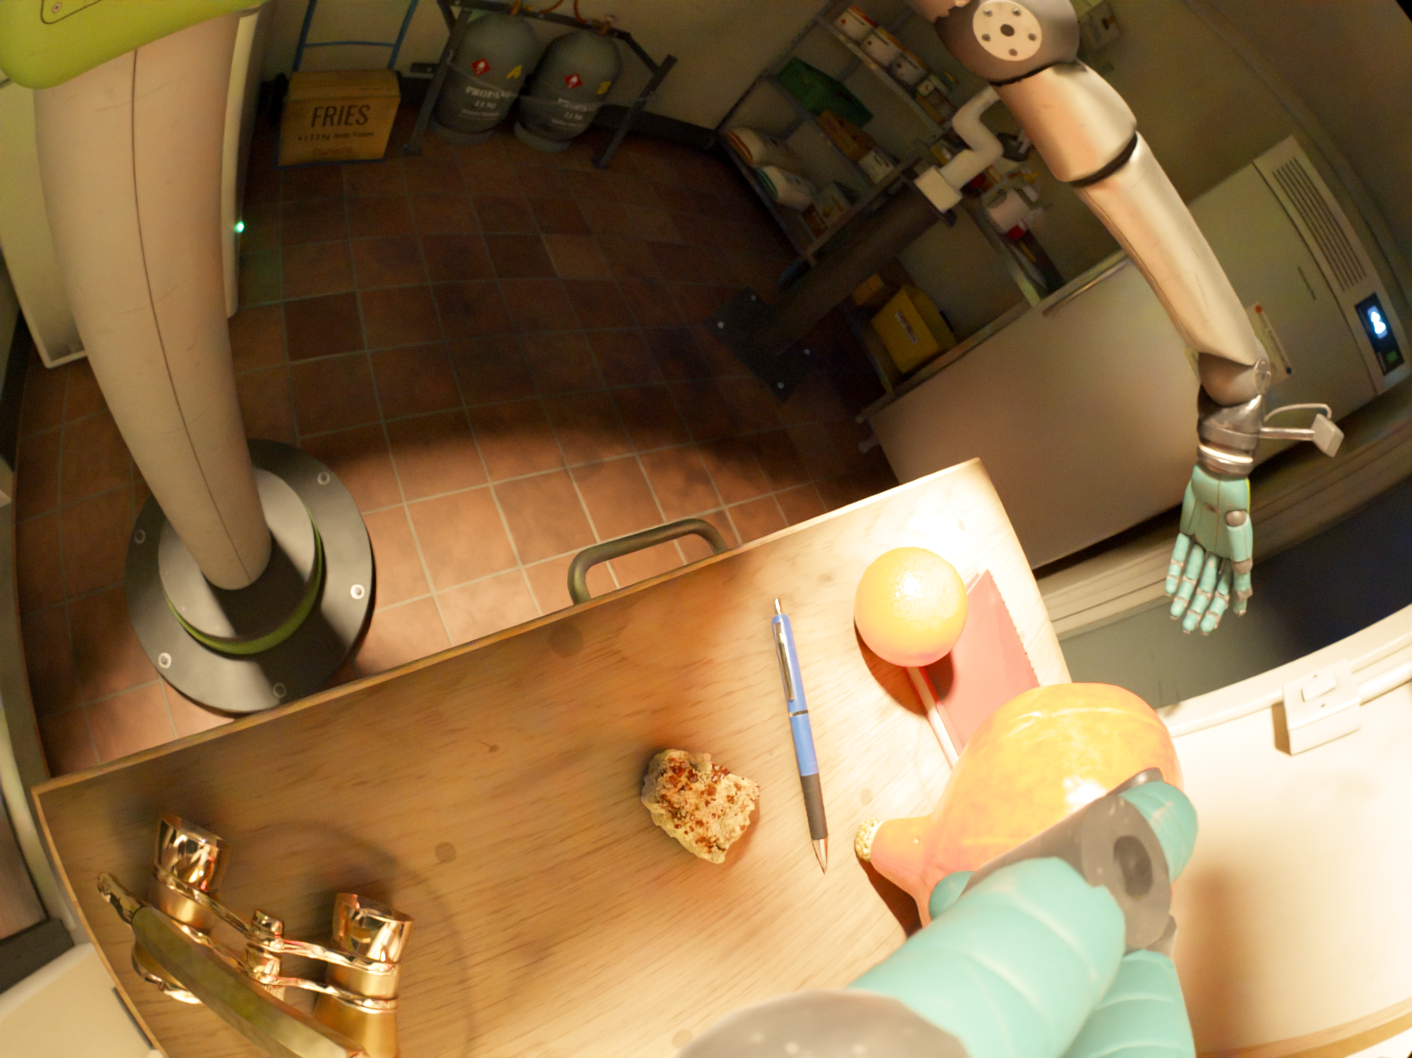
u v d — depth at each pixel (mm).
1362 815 150
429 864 162
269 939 94
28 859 327
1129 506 1295
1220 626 963
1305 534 763
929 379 1698
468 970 151
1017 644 409
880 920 254
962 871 84
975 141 1171
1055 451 1440
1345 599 663
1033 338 1399
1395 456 507
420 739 179
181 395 336
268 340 1014
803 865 244
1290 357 806
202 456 423
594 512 1360
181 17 81
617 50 1485
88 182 125
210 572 653
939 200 1317
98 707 577
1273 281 780
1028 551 1577
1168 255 253
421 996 137
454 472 1192
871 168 1932
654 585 258
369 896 145
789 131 2481
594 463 1407
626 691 231
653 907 199
